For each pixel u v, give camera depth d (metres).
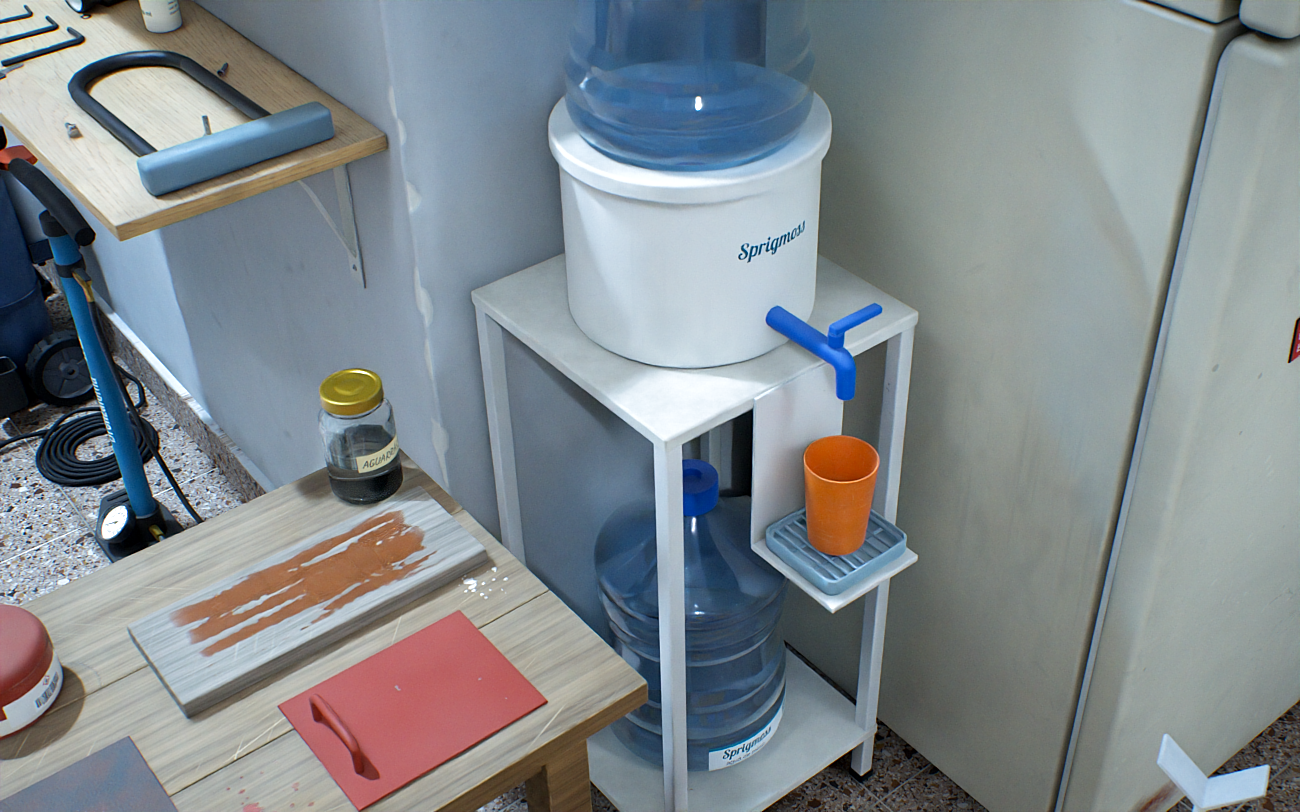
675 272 1.376
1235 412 1.397
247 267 1.987
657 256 1.369
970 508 1.657
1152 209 1.295
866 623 1.789
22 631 1.228
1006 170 1.414
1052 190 1.378
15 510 2.426
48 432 2.567
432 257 1.540
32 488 2.469
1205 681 1.705
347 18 1.433
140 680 1.275
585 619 1.993
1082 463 1.488
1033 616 1.643
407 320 1.612
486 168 1.530
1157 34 1.221
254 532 1.423
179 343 2.432
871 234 1.607
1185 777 1.114
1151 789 1.766
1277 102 1.167
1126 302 1.360
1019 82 1.358
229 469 2.438
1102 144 1.311
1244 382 1.377
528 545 1.849
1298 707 2.037
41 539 2.368
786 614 2.072
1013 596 1.657
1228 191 1.226
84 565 2.317
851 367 1.370
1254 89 1.170
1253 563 1.621
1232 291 1.273
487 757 1.200
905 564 1.496
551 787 1.315
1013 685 1.722
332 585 1.335
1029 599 1.637
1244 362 1.356
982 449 1.601
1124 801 1.725
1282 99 1.167
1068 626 1.603
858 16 1.492
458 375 1.640
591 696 1.249
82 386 2.645
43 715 1.242
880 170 1.556
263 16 1.599
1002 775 1.810
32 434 2.563
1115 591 1.523
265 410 2.186
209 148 1.375
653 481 1.945
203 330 2.284
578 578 1.942
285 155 1.429
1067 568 1.567
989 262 1.481
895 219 1.567
